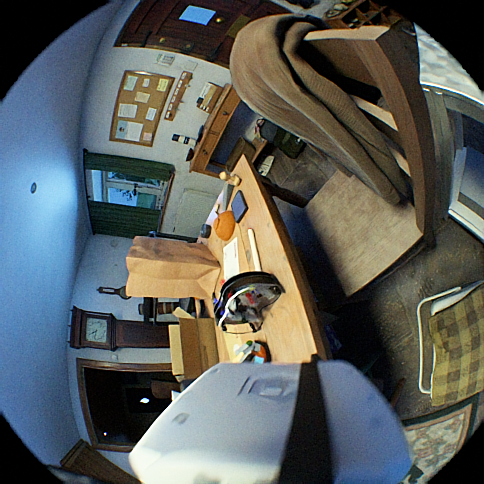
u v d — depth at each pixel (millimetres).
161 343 1856
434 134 384
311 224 680
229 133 1602
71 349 1266
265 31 74
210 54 807
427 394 330
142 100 1021
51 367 753
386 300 705
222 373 90
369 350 725
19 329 433
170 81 953
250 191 548
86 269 1917
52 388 616
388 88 65
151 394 4246
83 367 1251
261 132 1260
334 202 586
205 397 60
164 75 875
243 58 126
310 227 683
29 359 448
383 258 415
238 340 507
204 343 620
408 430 294
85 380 1189
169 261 576
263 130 1247
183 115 1310
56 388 687
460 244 364
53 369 777
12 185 315
